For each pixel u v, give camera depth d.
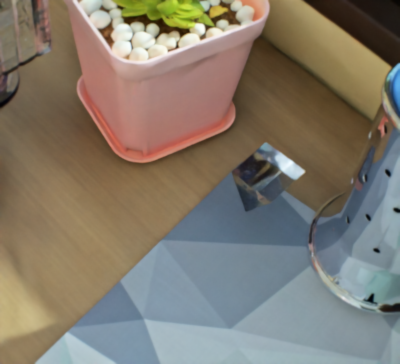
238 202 0.402
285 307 0.370
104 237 0.386
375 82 0.427
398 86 0.299
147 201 0.400
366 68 0.426
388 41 0.402
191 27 0.353
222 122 0.431
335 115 0.442
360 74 0.432
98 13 0.355
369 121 0.442
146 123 0.386
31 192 0.398
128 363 0.348
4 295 0.364
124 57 0.346
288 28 0.457
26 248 0.379
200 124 0.415
